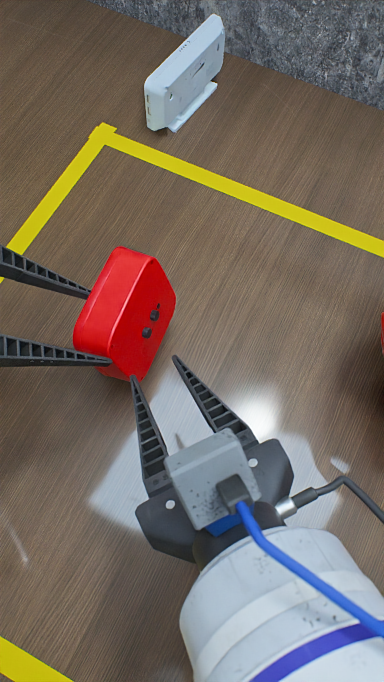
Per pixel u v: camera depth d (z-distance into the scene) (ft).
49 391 1.937
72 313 2.067
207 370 1.986
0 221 2.231
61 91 2.541
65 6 2.787
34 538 1.735
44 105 2.501
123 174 2.349
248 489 0.793
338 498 1.811
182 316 2.074
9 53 2.635
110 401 1.928
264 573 0.731
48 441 1.864
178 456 0.785
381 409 1.943
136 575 1.698
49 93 2.533
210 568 0.780
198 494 0.772
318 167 2.394
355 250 2.219
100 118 2.478
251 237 2.232
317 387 1.971
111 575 1.696
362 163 2.410
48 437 1.869
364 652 0.625
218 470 0.769
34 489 1.797
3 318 2.051
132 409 1.918
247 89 2.578
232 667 0.665
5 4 2.781
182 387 1.957
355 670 0.606
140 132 2.450
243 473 0.782
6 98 2.513
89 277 2.134
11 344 1.299
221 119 2.495
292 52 2.507
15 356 1.260
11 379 1.952
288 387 1.968
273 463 1.014
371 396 1.962
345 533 1.766
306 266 2.181
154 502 1.026
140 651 1.614
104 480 1.815
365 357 2.024
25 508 1.771
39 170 2.345
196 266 2.168
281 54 2.543
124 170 2.358
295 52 2.500
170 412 1.917
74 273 2.139
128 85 2.568
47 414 1.903
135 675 1.588
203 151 2.414
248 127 2.479
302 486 1.824
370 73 2.414
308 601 0.683
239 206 2.295
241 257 2.191
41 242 2.195
